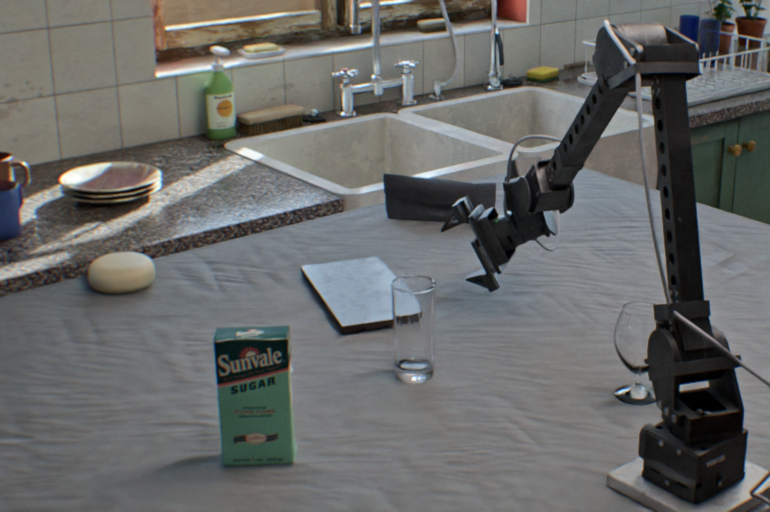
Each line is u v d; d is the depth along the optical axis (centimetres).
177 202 253.0
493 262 200.1
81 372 180.0
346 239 237.1
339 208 259.1
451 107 338.3
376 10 322.5
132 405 171.0
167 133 296.2
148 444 161.0
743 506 149.4
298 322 199.6
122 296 207.3
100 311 201.1
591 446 164.5
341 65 326.9
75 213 244.6
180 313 201.4
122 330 194.4
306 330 196.8
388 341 193.9
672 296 152.4
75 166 274.6
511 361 188.5
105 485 151.1
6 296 205.6
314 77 321.9
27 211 244.9
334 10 333.2
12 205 227.9
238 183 266.3
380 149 324.5
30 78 269.1
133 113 288.6
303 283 215.4
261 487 152.1
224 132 298.2
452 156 307.6
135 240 231.2
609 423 170.7
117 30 280.5
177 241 233.9
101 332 193.4
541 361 188.8
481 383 181.1
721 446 149.1
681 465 148.5
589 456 162.0
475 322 201.9
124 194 246.8
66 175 254.3
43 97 272.3
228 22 311.7
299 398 174.8
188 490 150.8
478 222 199.0
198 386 177.2
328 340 193.5
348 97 322.4
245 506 147.9
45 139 275.1
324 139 311.2
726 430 149.7
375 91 328.9
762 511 150.7
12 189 227.3
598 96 167.6
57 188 259.4
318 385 178.8
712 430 148.9
